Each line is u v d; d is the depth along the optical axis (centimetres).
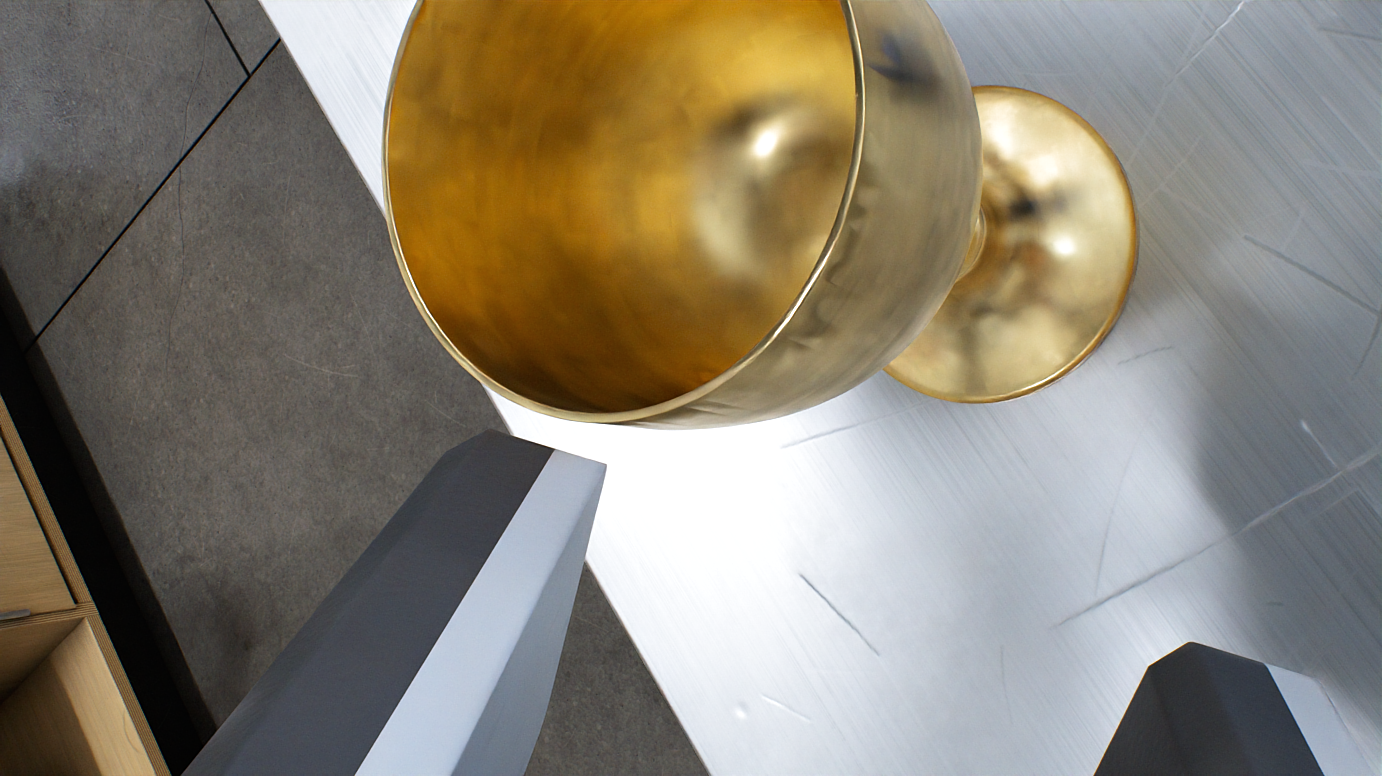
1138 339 18.0
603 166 14.5
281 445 152.9
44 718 155.0
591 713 131.8
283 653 5.6
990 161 18.3
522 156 13.6
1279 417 17.1
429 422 142.1
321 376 149.9
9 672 152.9
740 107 14.7
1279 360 17.2
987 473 19.0
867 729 19.9
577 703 132.6
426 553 6.2
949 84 11.1
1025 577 18.8
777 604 20.7
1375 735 16.6
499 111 13.2
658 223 14.8
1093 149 18.1
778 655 20.6
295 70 152.1
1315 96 17.0
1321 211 16.9
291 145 152.3
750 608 20.9
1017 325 18.3
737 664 21.0
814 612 20.3
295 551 151.7
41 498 157.2
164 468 162.6
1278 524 17.1
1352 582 16.7
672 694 21.6
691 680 21.4
